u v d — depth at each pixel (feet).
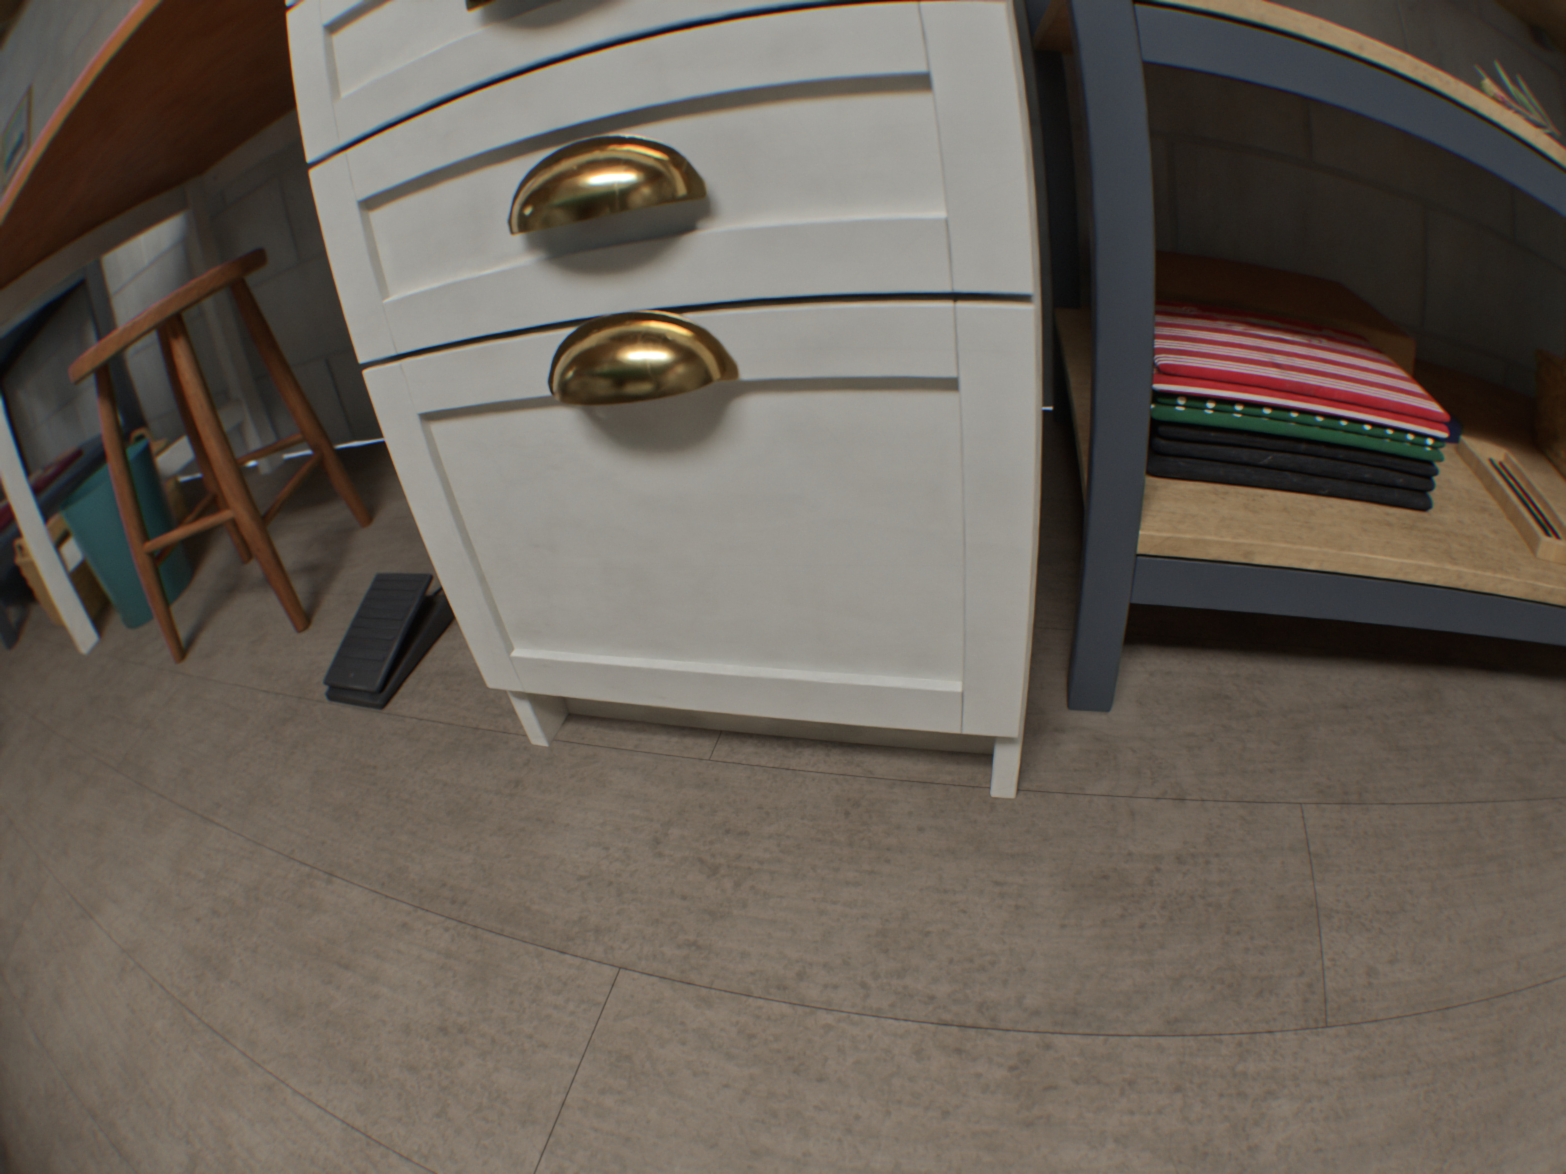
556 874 1.705
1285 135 2.053
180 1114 1.135
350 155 1.001
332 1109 1.224
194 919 1.635
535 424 1.340
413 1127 1.208
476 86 0.922
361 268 1.159
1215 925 1.345
